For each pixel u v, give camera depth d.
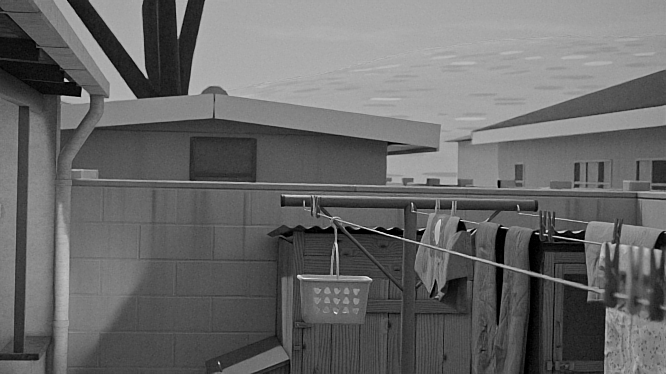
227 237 6.886
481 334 3.464
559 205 7.121
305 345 5.984
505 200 4.700
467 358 6.083
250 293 6.906
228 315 6.891
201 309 6.874
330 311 3.613
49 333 6.772
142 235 6.829
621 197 7.169
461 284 3.886
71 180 6.702
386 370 6.034
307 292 3.605
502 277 3.415
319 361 5.993
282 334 6.510
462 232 3.837
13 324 6.748
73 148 6.675
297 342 5.974
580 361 6.150
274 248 6.919
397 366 6.041
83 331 6.798
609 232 3.643
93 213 6.797
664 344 2.273
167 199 6.845
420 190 7.018
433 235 4.126
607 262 1.368
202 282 6.873
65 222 6.675
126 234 6.819
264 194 6.911
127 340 6.825
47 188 6.763
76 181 6.782
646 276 2.307
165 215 6.844
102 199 6.804
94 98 6.687
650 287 1.244
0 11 3.329
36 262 6.760
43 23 3.583
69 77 6.415
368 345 6.022
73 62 4.806
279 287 6.742
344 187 6.964
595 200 7.147
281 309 6.597
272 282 6.921
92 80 5.698
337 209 6.963
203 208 6.871
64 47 4.233
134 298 6.828
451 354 6.073
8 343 6.453
